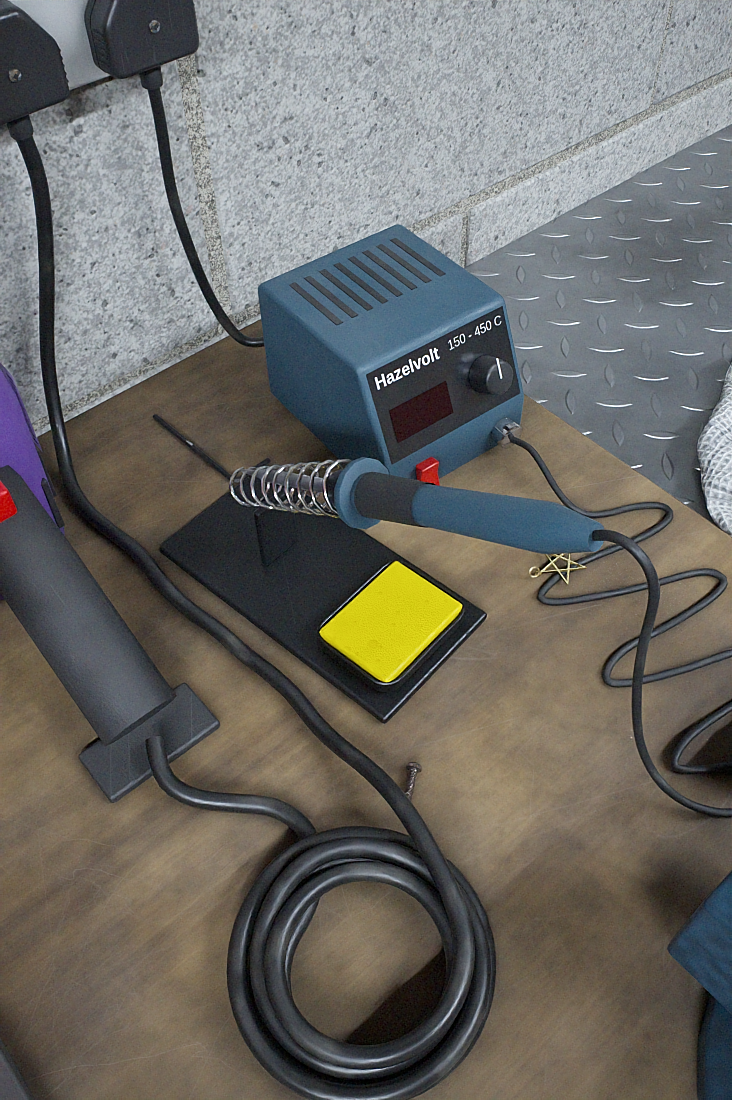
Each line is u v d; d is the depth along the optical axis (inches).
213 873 15.56
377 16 21.81
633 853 15.63
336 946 14.78
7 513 16.15
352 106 22.97
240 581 19.09
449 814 16.14
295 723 17.30
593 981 14.36
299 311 19.61
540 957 14.61
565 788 16.40
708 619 18.58
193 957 14.70
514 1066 13.63
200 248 22.41
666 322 27.61
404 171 25.54
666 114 32.33
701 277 29.01
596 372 26.25
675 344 26.97
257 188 22.58
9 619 18.88
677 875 15.38
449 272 20.39
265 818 16.15
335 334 19.11
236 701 17.62
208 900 15.27
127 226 20.68
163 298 22.58
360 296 19.90
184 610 18.61
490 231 29.63
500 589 19.14
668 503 20.52
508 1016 14.07
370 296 19.89
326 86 22.09
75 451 21.87
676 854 15.60
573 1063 13.63
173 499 20.85
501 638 18.39
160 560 19.77
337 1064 12.95
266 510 18.18
